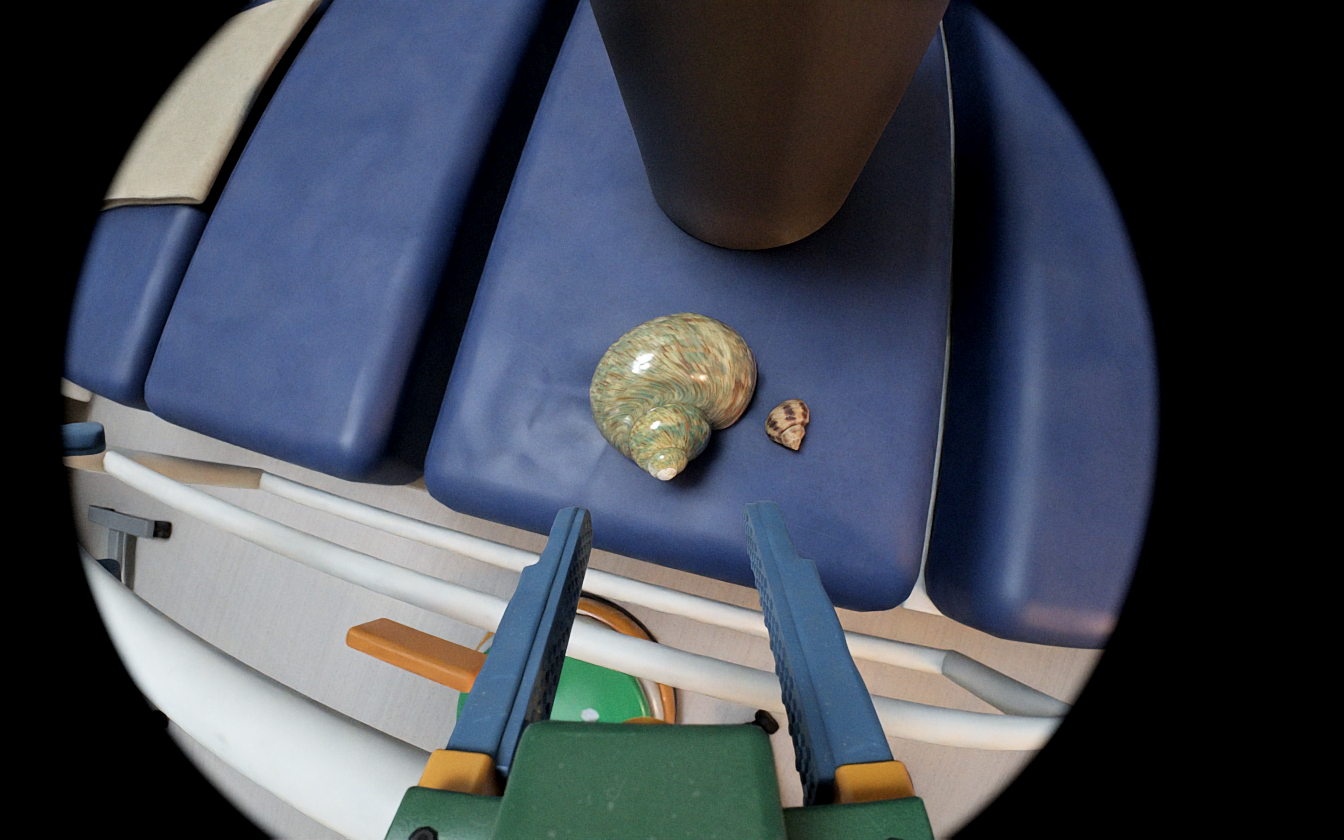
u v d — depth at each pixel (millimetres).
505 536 1040
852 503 316
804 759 84
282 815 975
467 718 93
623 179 399
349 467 397
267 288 441
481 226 485
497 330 388
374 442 401
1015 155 357
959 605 329
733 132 222
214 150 483
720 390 297
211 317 448
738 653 914
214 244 471
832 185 288
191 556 1166
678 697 914
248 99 499
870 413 327
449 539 500
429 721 978
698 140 239
